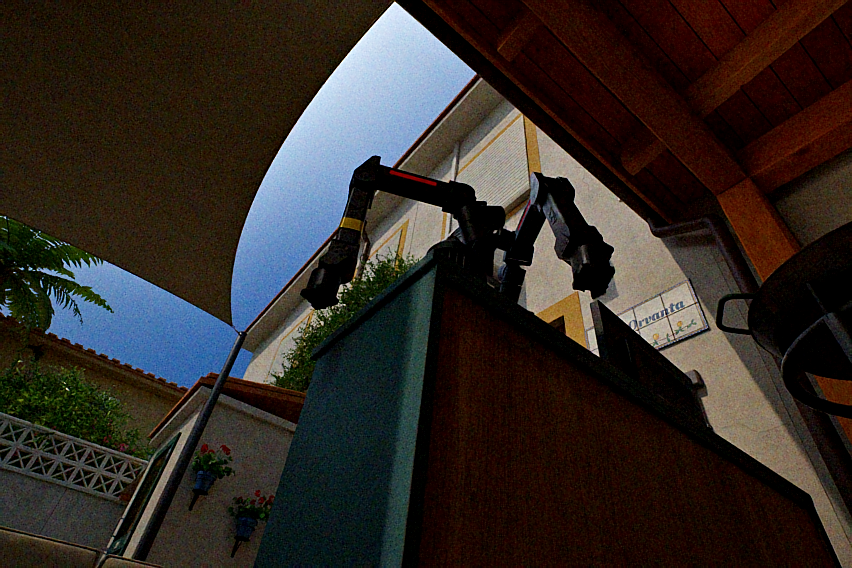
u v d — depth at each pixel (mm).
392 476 534
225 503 4089
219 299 3843
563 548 603
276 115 2308
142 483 4853
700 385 1899
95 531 6996
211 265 3446
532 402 719
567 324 2710
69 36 2116
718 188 2019
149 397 12317
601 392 862
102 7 1994
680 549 762
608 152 2257
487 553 528
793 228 1927
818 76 2006
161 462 4607
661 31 1913
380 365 710
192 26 2008
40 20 2075
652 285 2363
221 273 3518
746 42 1893
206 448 4084
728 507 938
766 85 2037
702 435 1007
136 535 3797
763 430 1653
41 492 6849
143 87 2276
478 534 533
